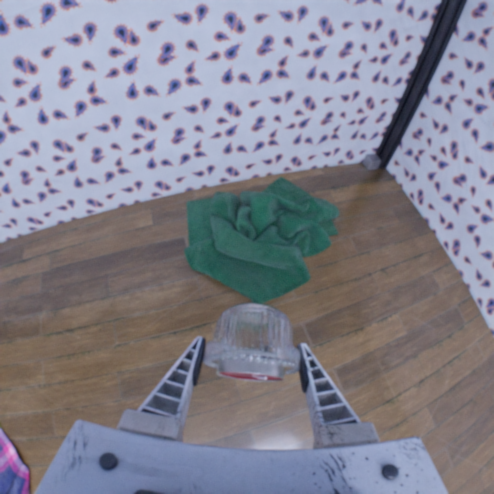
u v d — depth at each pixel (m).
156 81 0.399
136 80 0.383
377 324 0.507
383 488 0.059
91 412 0.376
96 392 0.396
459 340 0.491
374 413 0.412
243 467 0.068
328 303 0.527
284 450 0.076
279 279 0.544
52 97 0.339
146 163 0.544
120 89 0.385
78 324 0.459
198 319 0.492
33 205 0.501
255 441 0.382
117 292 0.504
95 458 0.061
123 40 0.316
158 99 0.430
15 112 0.323
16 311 0.451
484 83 0.380
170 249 0.567
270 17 0.356
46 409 0.361
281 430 0.395
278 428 0.396
